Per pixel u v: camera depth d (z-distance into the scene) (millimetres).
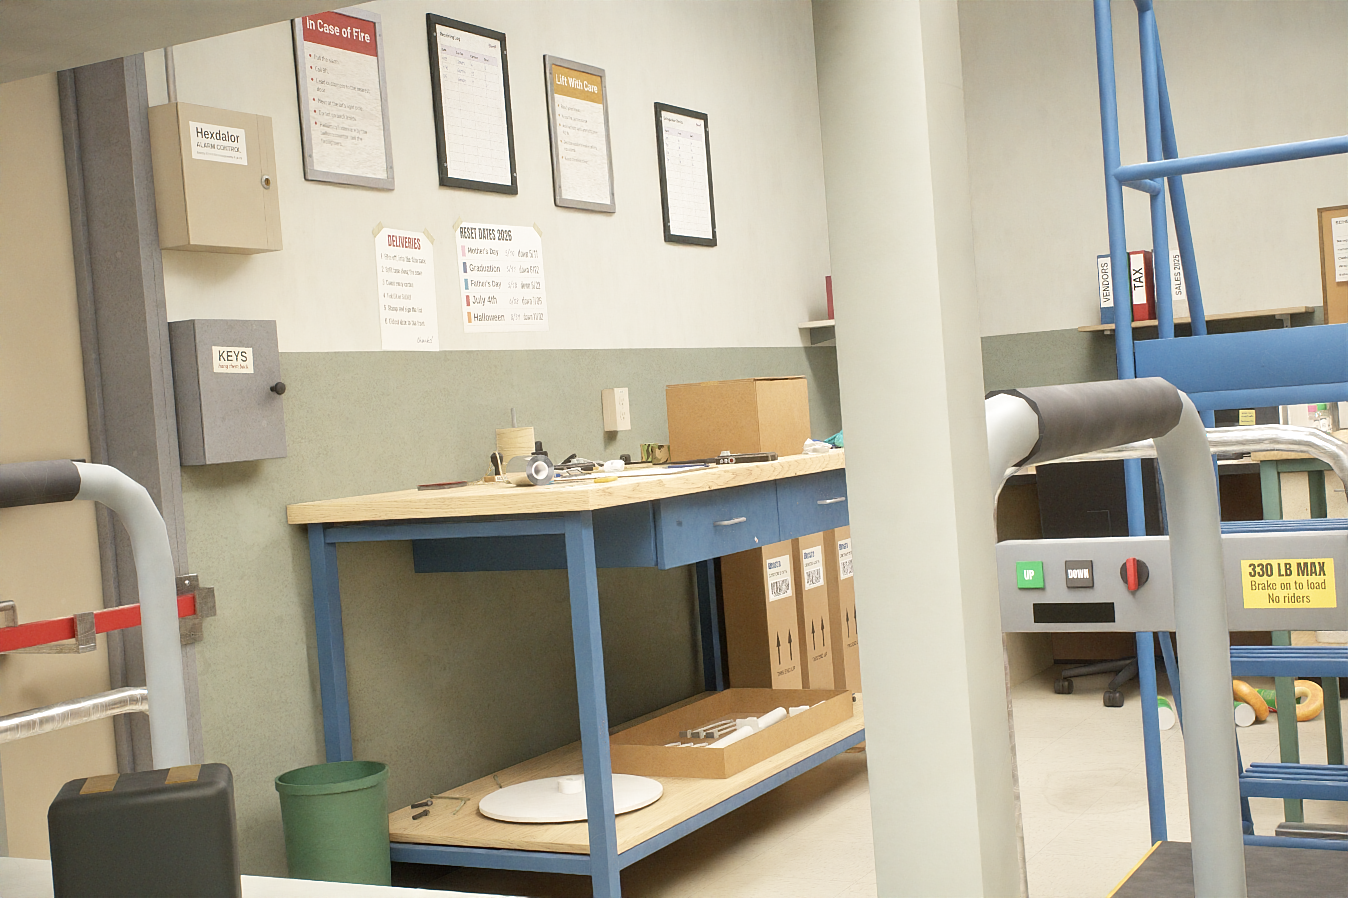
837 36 443
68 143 3354
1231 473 5367
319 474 3735
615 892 3359
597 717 3335
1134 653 5686
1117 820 4076
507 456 4144
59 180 3349
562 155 4651
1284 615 1797
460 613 4153
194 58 3474
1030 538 6223
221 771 354
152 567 1199
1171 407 777
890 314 440
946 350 435
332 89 3829
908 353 439
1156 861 2635
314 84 3777
